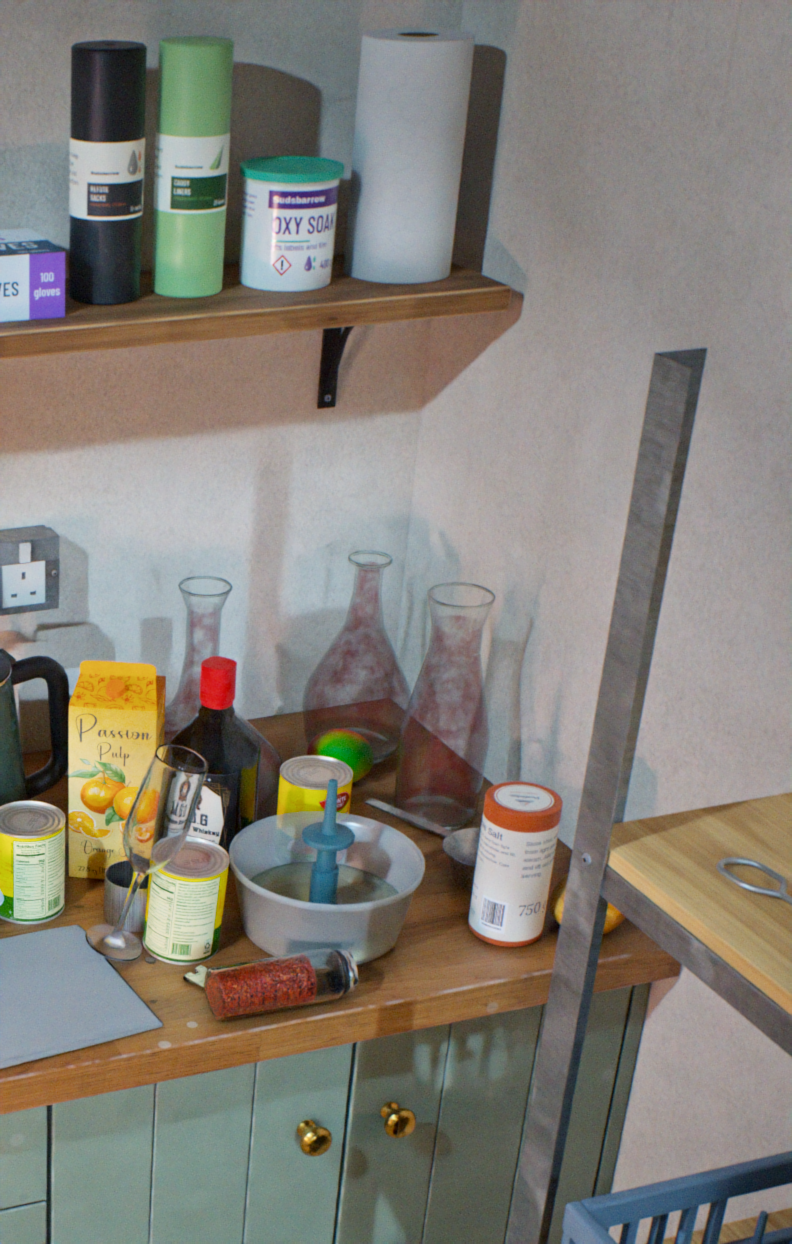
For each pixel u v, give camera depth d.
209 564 2.235
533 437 2.011
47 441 2.097
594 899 1.289
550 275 1.935
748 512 1.708
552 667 2.049
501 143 1.978
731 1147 1.887
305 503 2.235
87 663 1.943
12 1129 1.795
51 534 2.108
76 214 1.871
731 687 1.771
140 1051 1.747
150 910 1.867
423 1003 1.826
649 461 1.154
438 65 1.865
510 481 2.067
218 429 2.154
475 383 2.101
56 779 2.078
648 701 1.896
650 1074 2.000
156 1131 1.853
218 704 1.949
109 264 1.881
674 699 1.855
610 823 1.256
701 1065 1.912
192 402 2.128
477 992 1.841
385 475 2.250
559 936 1.338
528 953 1.884
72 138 1.845
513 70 1.937
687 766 1.853
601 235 1.844
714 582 1.769
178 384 2.112
